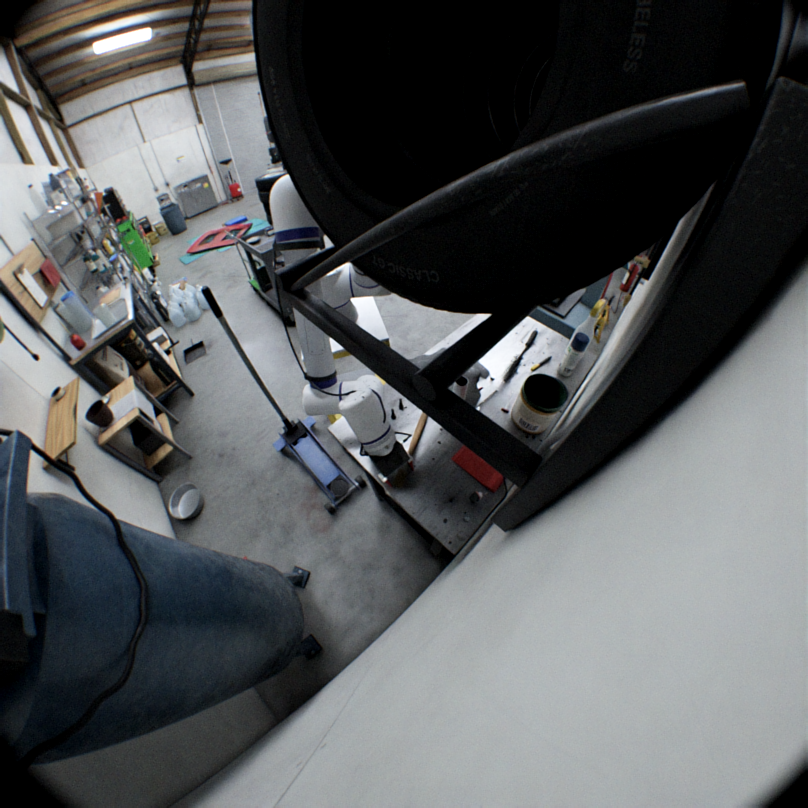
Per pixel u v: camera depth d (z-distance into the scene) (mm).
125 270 2492
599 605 68
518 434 953
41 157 1633
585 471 181
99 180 4072
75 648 175
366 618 1240
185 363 2431
